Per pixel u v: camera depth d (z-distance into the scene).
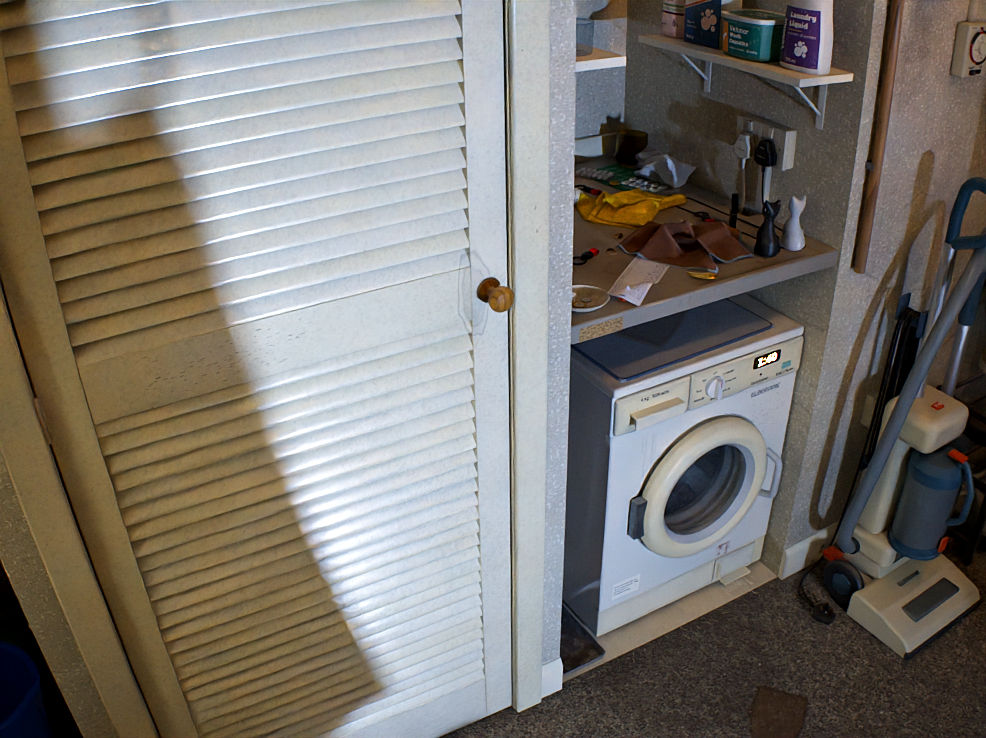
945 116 1.755
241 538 1.362
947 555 2.246
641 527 1.898
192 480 1.277
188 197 1.093
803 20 1.549
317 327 1.263
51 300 1.059
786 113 1.795
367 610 1.561
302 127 1.125
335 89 1.130
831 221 1.770
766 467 2.008
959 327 1.869
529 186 1.307
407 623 1.639
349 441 1.395
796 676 1.939
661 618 2.121
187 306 1.161
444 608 1.670
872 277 1.861
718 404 1.882
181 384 1.198
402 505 1.502
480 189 1.291
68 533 1.188
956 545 2.277
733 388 1.873
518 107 1.239
